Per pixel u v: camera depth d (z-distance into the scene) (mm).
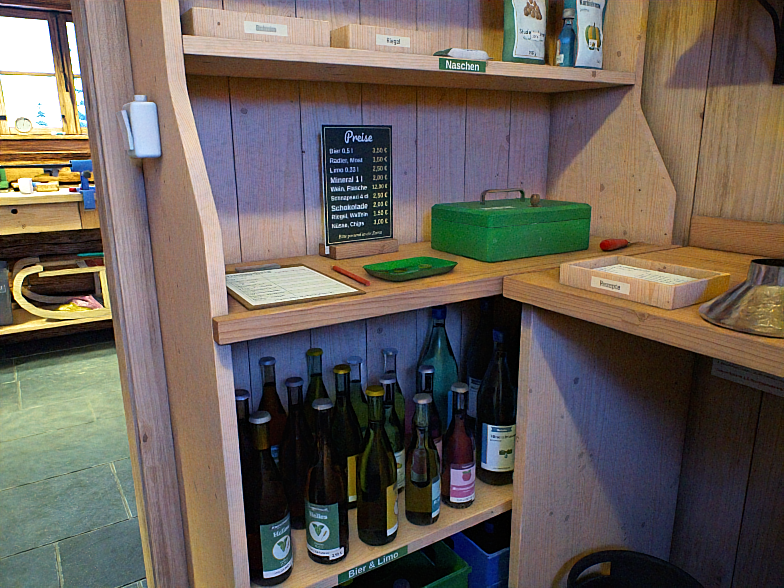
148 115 784
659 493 1232
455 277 912
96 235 3566
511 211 1022
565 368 984
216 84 964
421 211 1232
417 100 1172
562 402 998
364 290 836
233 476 775
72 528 1780
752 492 1140
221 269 709
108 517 1831
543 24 1095
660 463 1209
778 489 1098
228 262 1036
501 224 1012
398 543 969
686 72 1132
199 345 784
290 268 971
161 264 918
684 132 1152
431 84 1133
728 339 632
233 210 1022
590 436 1061
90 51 863
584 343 997
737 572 1190
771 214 1041
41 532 1763
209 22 748
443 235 1118
